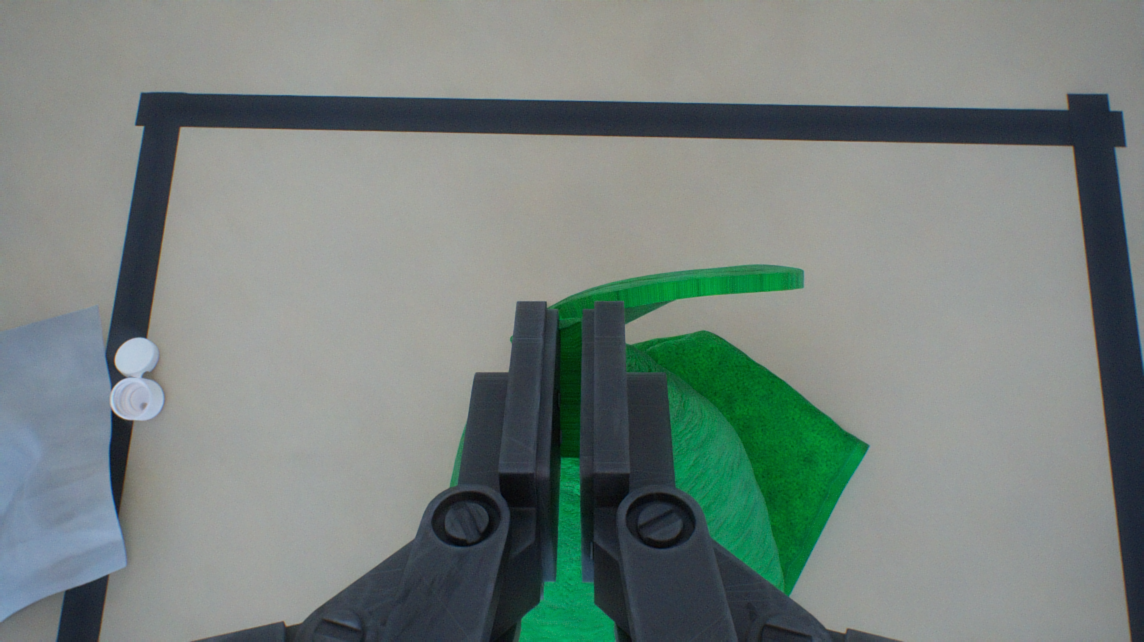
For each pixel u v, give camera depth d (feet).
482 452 0.449
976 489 1.866
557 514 0.493
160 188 2.147
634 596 0.364
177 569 1.917
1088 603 1.798
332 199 2.116
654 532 0.390
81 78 2.238
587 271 2.035
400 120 2.158
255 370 2.020
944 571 1.829
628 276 2.026
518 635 0.445
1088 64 2.094
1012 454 1.880
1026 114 2.071
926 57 2.122
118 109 2.210
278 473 1.958
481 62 2.186
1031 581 1.815
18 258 2.123
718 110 2.117
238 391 2.010
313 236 2.095
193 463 1.974
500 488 0.413
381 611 0.382
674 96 2.133
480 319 2.020
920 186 2.042
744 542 1.376
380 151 2.140
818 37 2.152
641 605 0.361
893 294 1.981
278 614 1.882
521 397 0.440
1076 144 2.045
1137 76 2.080
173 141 2.177
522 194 2.092
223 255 2.095
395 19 2.230
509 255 2.055
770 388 1.896
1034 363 1.926
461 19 2.219
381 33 2.222
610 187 2.084
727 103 2.120
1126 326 1.933
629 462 0.407
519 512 0.420
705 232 2.043
